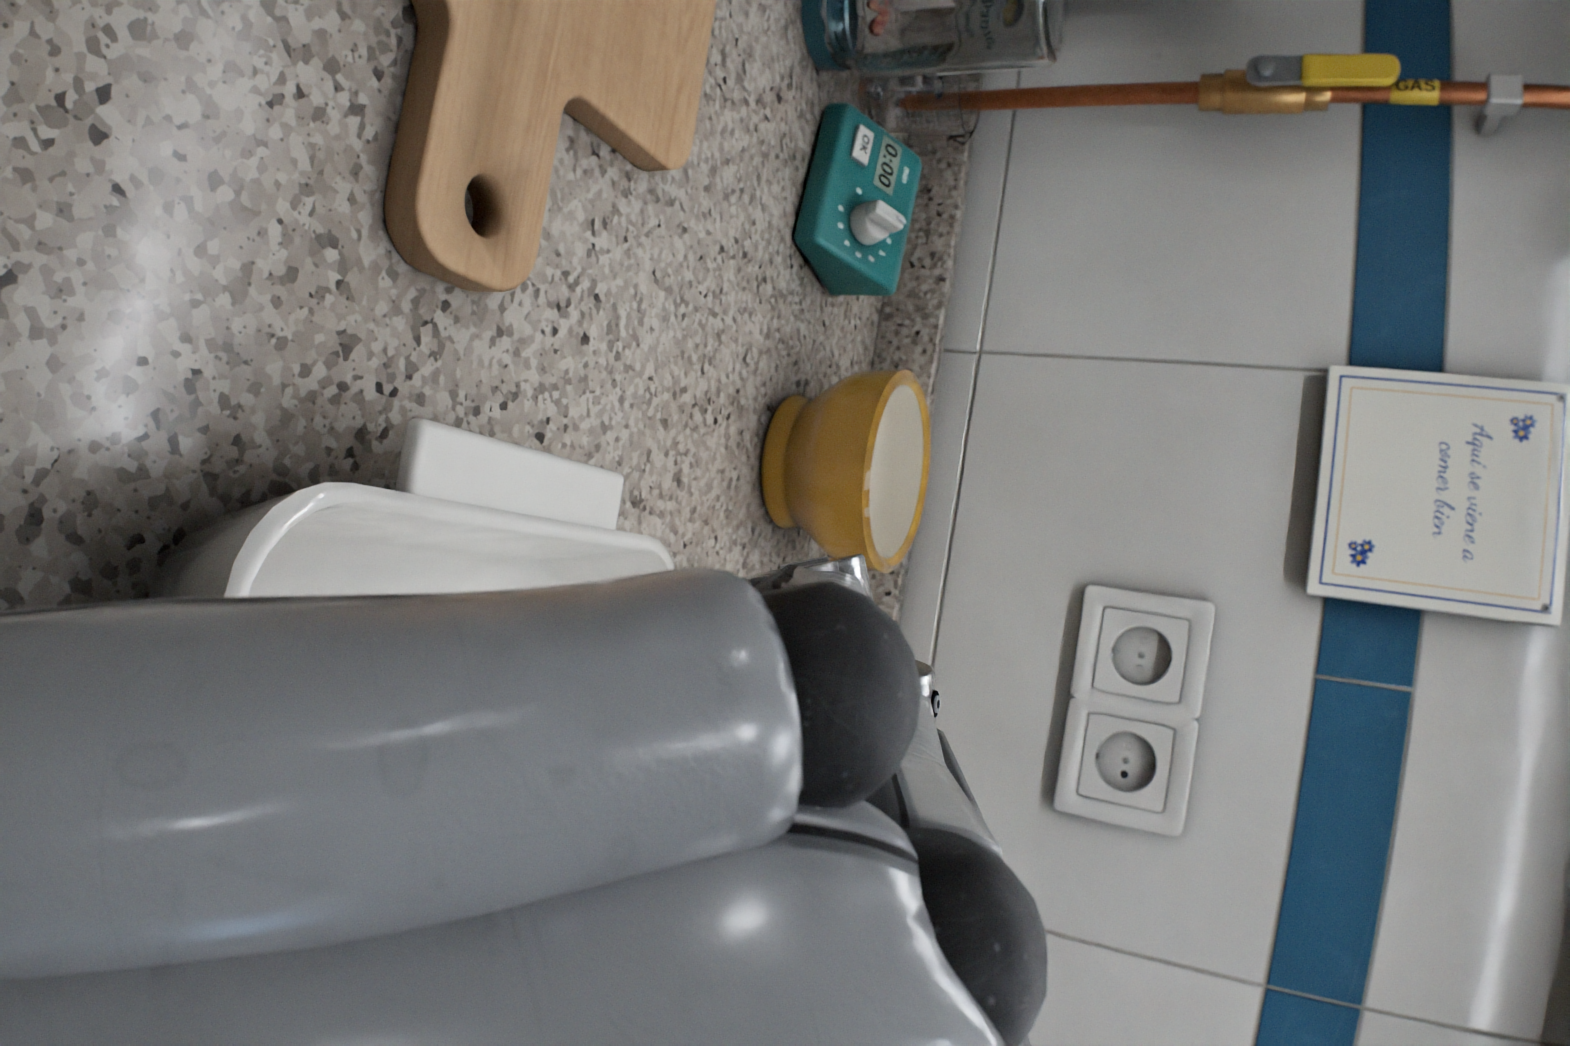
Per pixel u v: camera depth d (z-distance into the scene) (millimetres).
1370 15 618
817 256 574
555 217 371
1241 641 601
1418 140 595
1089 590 637
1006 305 699
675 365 465
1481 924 518
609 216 403
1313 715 577
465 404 339
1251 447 615
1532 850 513
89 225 213
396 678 51
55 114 201
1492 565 532
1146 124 675
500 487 280
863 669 61
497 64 309
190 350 242
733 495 537
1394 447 564
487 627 55
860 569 111
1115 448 652
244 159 249
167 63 224
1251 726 591
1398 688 560
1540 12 569
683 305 465
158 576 234
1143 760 614
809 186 568
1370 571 561
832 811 63
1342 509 572
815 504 533
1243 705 595
